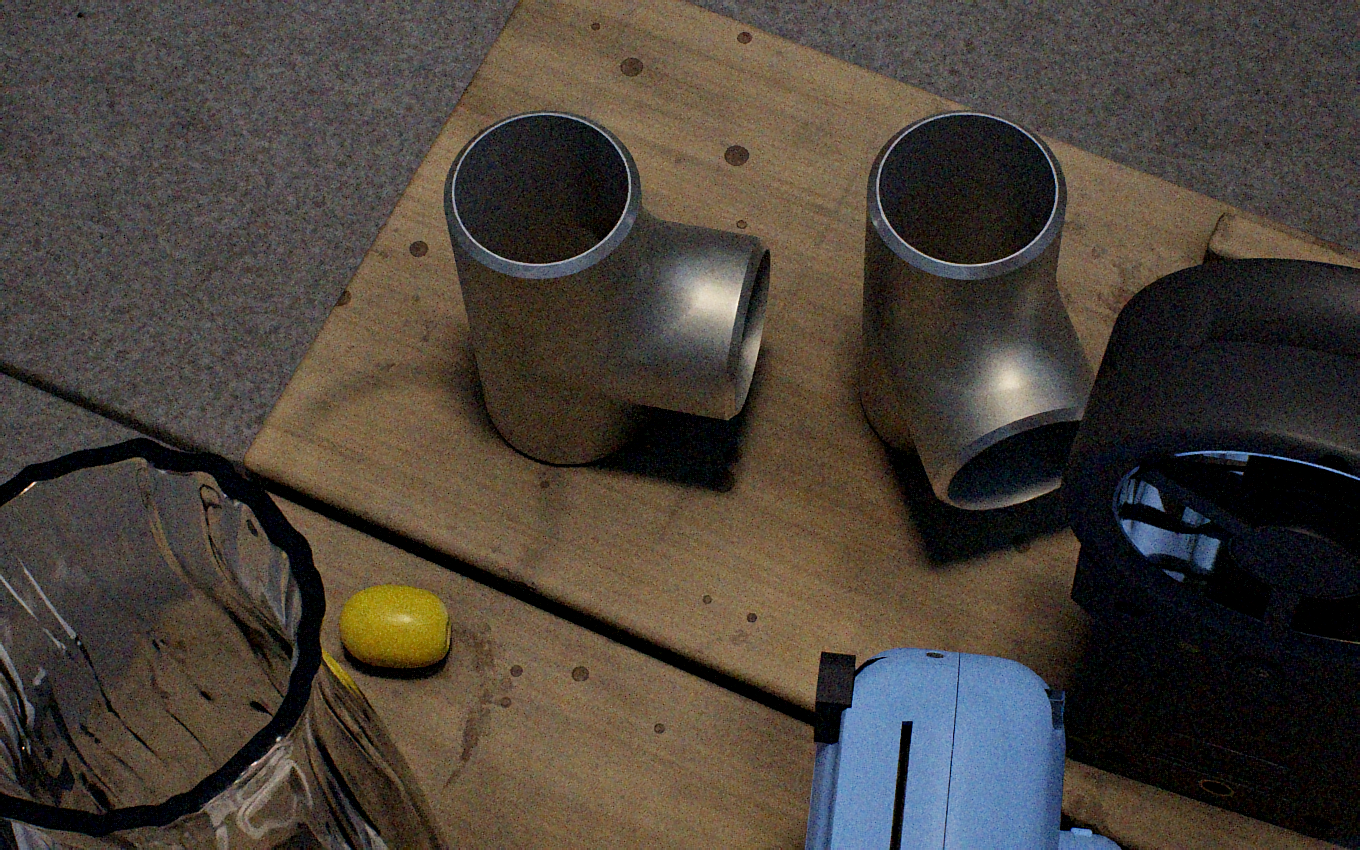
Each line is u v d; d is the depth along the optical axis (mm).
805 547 696
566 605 695
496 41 765
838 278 729
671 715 679
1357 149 1619
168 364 1592
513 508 704
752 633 687
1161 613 585
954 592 690
